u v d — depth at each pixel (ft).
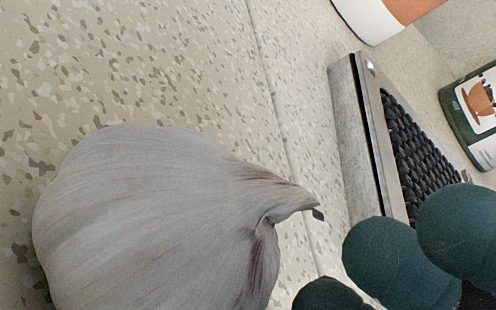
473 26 4.282
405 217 0.785
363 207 0.787
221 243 0.303
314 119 0.865
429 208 0.225
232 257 0.308
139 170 0.305
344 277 0.700
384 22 1.287
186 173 0.314
